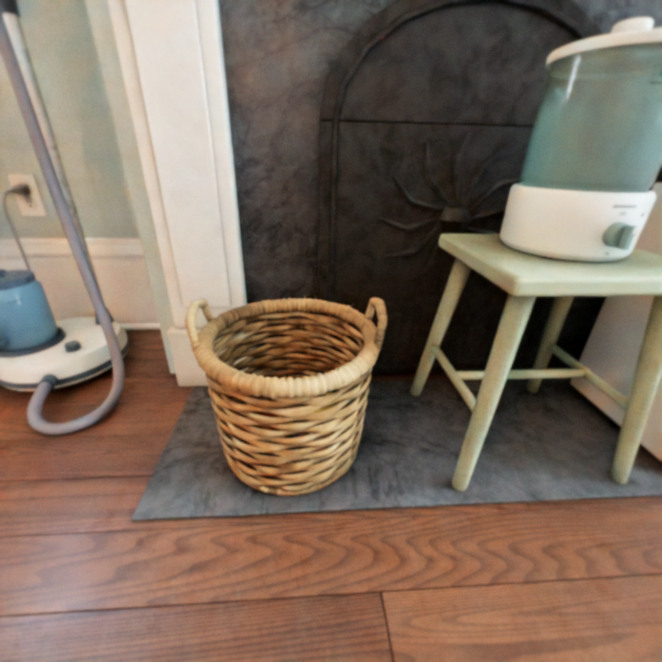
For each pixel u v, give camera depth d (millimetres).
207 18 559
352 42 598
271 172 700
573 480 633
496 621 442
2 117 882
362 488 609
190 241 713
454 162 688
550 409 812
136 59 572
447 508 583
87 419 726
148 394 840
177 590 466
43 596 456
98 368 865
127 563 495
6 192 892
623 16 620
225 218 704
